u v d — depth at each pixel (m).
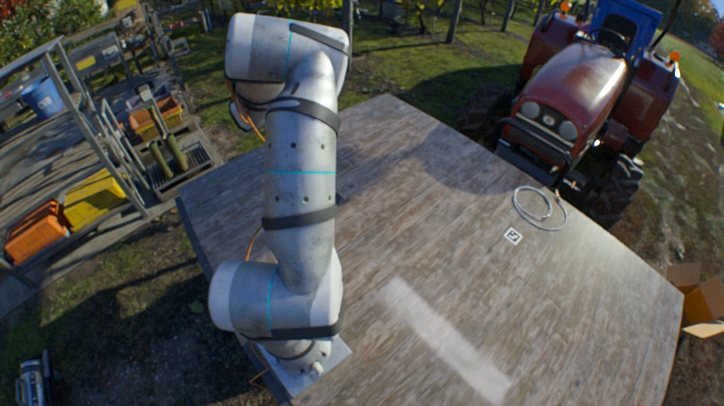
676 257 1.812
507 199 1.102
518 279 0.853
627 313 0.733
